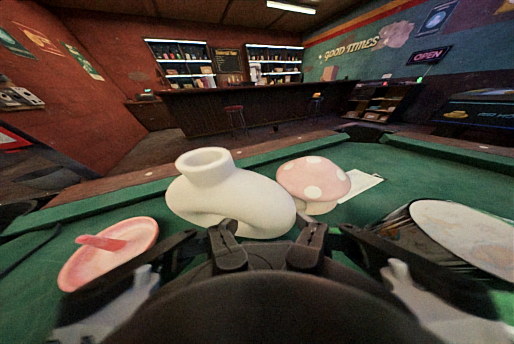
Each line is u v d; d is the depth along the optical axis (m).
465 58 1.850
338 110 3.572
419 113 2.461
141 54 2.762
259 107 2.658
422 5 1.958
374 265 0.061
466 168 0.305
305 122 3.240
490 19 1.608
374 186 0.272
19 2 1.579
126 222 0.209
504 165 0.264
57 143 1.241
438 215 0.126
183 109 2.110
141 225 0.214
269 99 2.631
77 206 0.232
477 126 1.220
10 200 0.254
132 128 2.675
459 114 1.276
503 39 1.595
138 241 0.193
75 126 1.499
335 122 3.057
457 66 1.928
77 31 2.284
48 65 1.544
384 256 0.056
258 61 3.557
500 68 1.680
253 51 3.539
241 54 3.468
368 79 2.901
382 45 2.492
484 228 0.105
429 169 0.311
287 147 0.401
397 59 2.405
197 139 2.569
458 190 0.248
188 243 0.083
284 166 0.209
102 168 1.572
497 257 0.099
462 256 0.118
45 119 1.241
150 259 0.057
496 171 0.285
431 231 0.139
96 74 2.379
